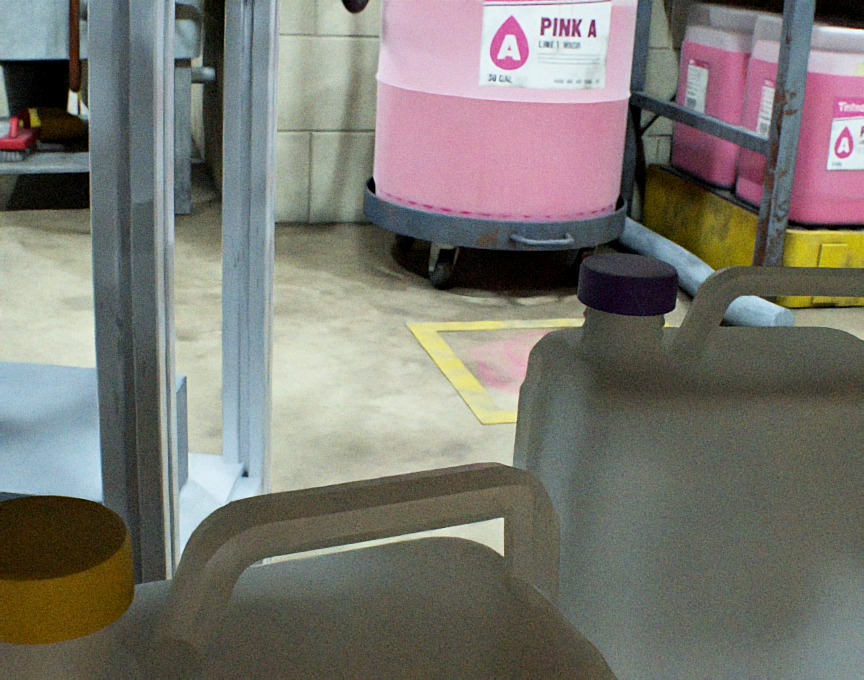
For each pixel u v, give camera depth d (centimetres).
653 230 268.8
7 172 251.0
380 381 175.3
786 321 199.5
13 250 231.2
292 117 252.5
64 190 282.4
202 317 198.3
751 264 228.0
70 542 27.8
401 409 165.8
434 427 160.5
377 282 222.4
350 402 167.1
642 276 52.2
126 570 28.2
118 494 73.8
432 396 170.9
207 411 161.4
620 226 221.8
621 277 52.0
